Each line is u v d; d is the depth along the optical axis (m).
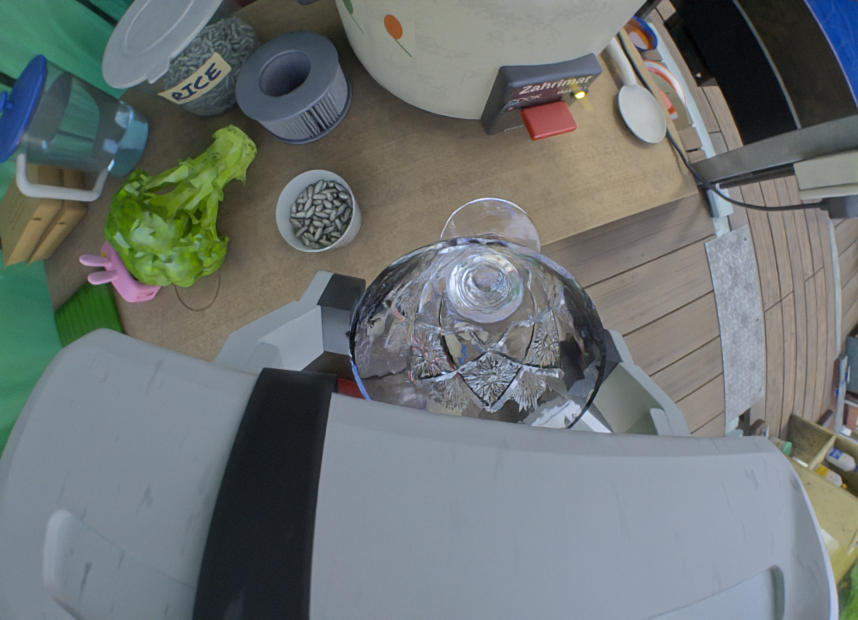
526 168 0.325
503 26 0.145
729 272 0.927
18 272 0.291
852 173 0.113
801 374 1.044
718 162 0.288
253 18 0.271
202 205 0.252
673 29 0.420
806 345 1.021
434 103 0.261
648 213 0.886
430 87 0.234
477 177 0.324
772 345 0.998
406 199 0.324
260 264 0.325
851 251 0.974
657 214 0.888
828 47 0.139
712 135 0.853
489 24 0.144
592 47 0.177
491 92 0.226
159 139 0.289
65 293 0.305
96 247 0.302
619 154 0.326
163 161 0.295
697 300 0.940
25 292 0.309
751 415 1.042
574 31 0.148
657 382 0.974
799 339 1.010
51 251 0.282
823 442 0.841
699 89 0.824
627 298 0.923
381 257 0.332
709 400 1.005
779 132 0.327
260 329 0.070
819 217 0.929
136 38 0.143
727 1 0.256
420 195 0.324
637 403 0.086
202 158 0.242
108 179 0.288
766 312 0.971
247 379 0.052
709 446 0.061
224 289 0.326
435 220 0.329
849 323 1.042
